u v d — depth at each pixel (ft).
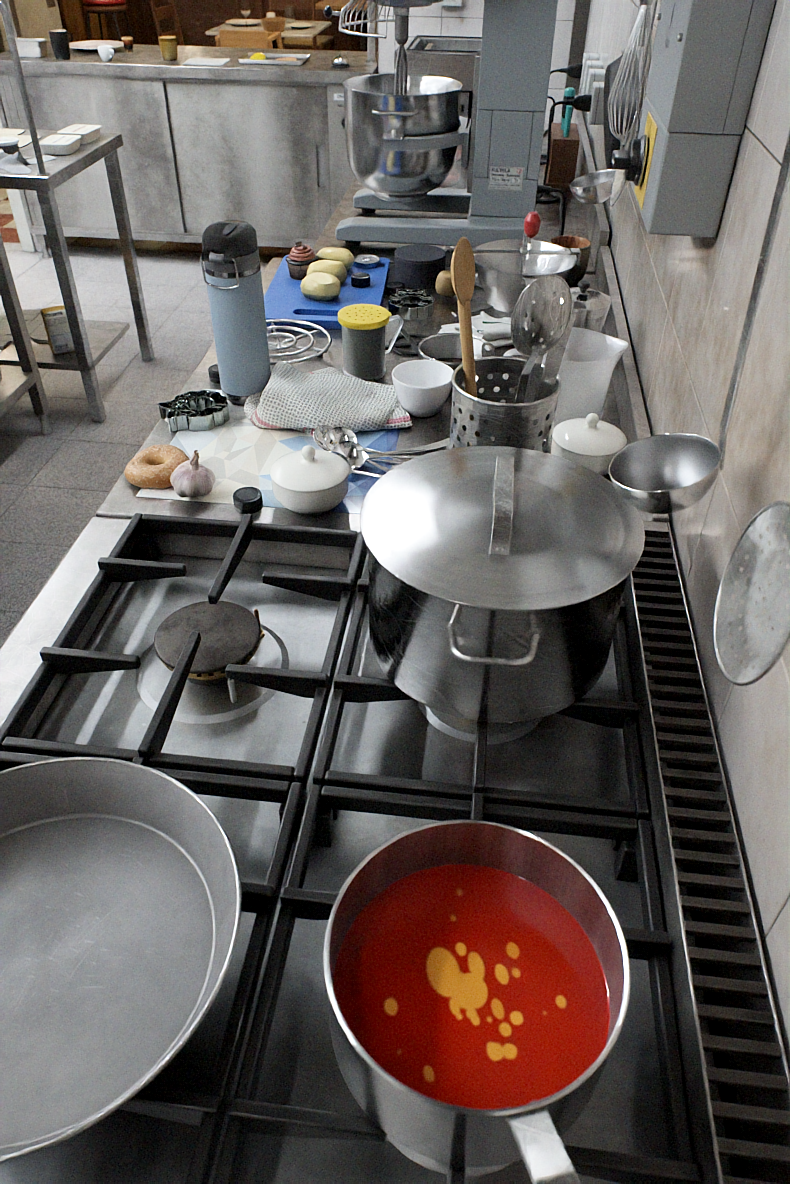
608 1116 1.983
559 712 2.664
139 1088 1.620
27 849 2.190
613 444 3.725
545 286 2.785
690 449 2.395
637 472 2.447
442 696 2.515
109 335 10.388
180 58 12.906
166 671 3.060
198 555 3.596
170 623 3.034
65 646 2.894
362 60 12.955
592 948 1.880
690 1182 1.670
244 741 2.837
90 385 9.904
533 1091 1.657
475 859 2.021
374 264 5.750
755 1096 1.906
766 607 1.677
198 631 2.993
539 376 3.473
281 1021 2.140
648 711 2.542
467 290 3.255
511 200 6.142
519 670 2.392
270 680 2.731
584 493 2.623
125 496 3.694
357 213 6.916
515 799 2.405
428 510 2.528
